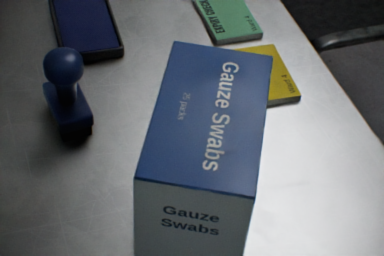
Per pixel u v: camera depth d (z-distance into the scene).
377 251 0.486
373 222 0.504
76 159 0.529
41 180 0.512
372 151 0.556
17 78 0.590
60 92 0.525
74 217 0.490
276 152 0.548
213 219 0.377
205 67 0.429
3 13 0.654
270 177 0.529
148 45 0.634
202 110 0.401
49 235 0.478
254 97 0.412
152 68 0.611
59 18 0.637
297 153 0.549
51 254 0.467
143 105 0.577
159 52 0.628
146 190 0.368
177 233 0.394
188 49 0.441
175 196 0.367
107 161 0.530
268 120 0.573
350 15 1.384
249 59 0.437
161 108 0.400
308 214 0.505
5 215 0.487
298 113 0.582
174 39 0.643
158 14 0.669
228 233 0.385
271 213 0.504
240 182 0.364
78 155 0.532
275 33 0.659
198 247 0.401
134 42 0.636
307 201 0.514
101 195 0.506
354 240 0.491
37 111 0.563
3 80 0.587
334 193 0.521
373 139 0.565
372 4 1.421
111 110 0.570
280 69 0.611
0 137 0.540
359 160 0.547
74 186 0.510
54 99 0.538
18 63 0.604
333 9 1.402
